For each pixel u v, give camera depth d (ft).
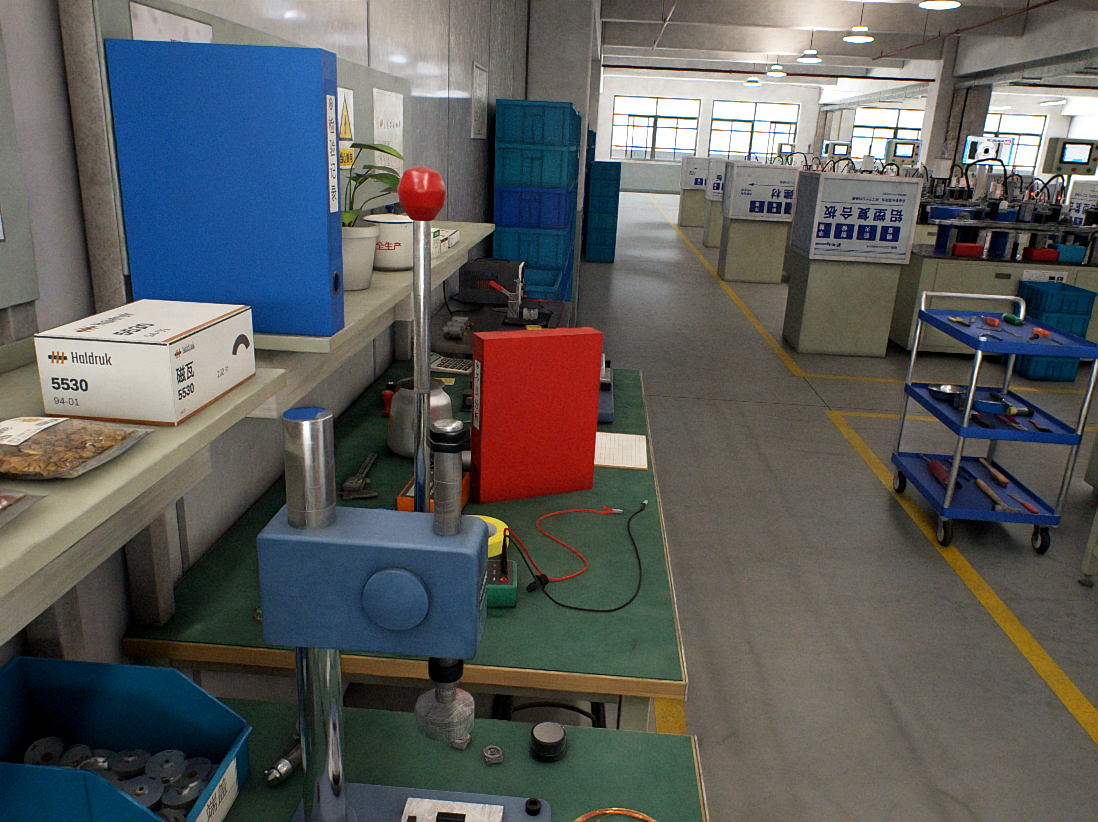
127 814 2.390
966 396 10.200
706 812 2.871
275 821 2.741
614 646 3.792
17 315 2.689
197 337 2.316
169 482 2.592
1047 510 10.853
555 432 5.268
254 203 3.159
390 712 3.285
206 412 2.359
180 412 2.249
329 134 3.123
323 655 2.293
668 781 2.999
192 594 4.043
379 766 3.002
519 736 3.188
